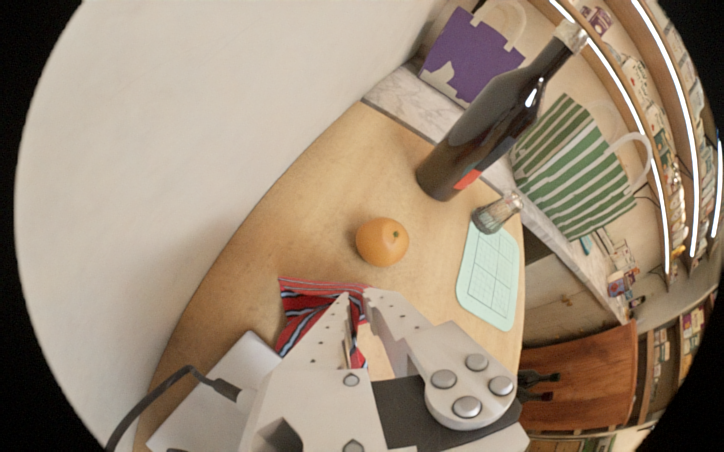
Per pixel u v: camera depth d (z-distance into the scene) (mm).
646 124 261
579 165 339
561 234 492
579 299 608
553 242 455
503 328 246
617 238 844
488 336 234
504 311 262
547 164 385
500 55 411
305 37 113
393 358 72
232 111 99
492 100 191
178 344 114
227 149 116
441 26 610
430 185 298
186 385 98
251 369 123
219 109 88
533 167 423
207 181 111
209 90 73
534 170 417
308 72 152
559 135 353
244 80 92
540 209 482
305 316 141
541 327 909
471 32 399
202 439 68
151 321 87
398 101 431
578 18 222
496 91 184
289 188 233
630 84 245
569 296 622
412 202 294
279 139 183
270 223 206
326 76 189
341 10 121
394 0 184
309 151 270
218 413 90
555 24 383
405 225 270
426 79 560
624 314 673
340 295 108
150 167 60
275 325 162
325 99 230
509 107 179
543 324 873
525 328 974
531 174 425
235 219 179
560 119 363
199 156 92
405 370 58
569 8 217
